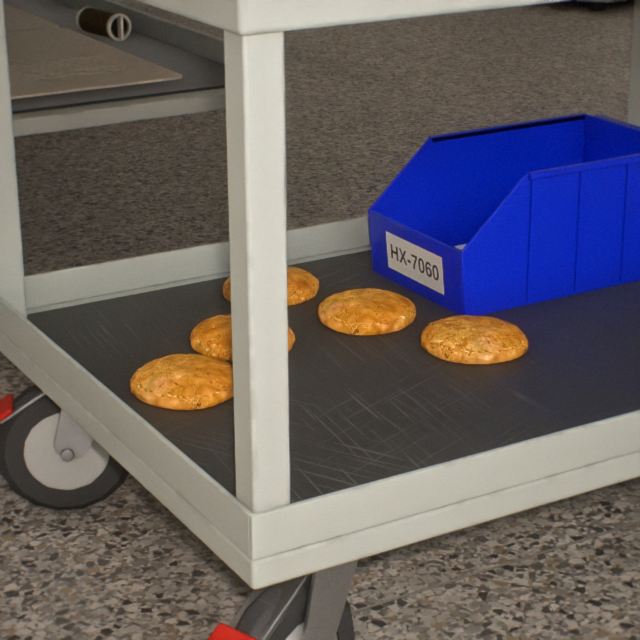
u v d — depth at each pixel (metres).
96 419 1.157
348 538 0.988
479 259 1.330
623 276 1.418
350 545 0.990
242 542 0.963
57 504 1.386
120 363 1.251
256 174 0.879
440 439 1.113
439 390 1.196
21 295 1.340
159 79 1.916
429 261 1.367
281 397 0.934
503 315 1.349
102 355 1.267
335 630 1.056
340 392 1.193
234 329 0.927
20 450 1.362
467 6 0.913
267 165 0.881
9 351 1.313
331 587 1.041
